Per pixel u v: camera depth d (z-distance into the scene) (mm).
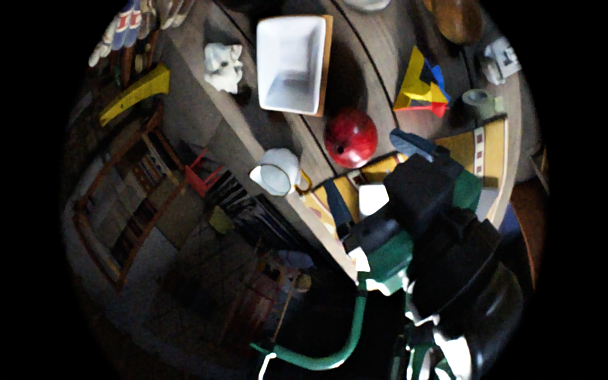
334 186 131
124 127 1119
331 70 171
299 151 279
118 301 618
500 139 84
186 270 1806
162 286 1308
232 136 1235
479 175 149
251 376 180
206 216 2172
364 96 180
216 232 2101
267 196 1632
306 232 1845
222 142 1321
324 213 362
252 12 122
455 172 53
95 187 476
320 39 114
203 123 1226
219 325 1912
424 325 163
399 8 76
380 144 217
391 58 130
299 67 161
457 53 71
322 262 2282
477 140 122
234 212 2167
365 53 140
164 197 1789
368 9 89
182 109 1171
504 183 110
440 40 76
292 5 115
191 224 2116
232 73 185
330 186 134
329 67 169
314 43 132
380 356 5352
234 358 1820
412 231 54
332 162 271
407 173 58
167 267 1584
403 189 55
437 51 90
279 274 2601
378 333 6531
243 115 261
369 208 287
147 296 1129
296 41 138
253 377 179
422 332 155
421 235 51
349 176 272
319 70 138
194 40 159
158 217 1235
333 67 167
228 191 1847
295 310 3445
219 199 2096
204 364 1354
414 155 60
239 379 1662
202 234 2207
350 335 240
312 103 171
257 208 1845
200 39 159
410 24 85
